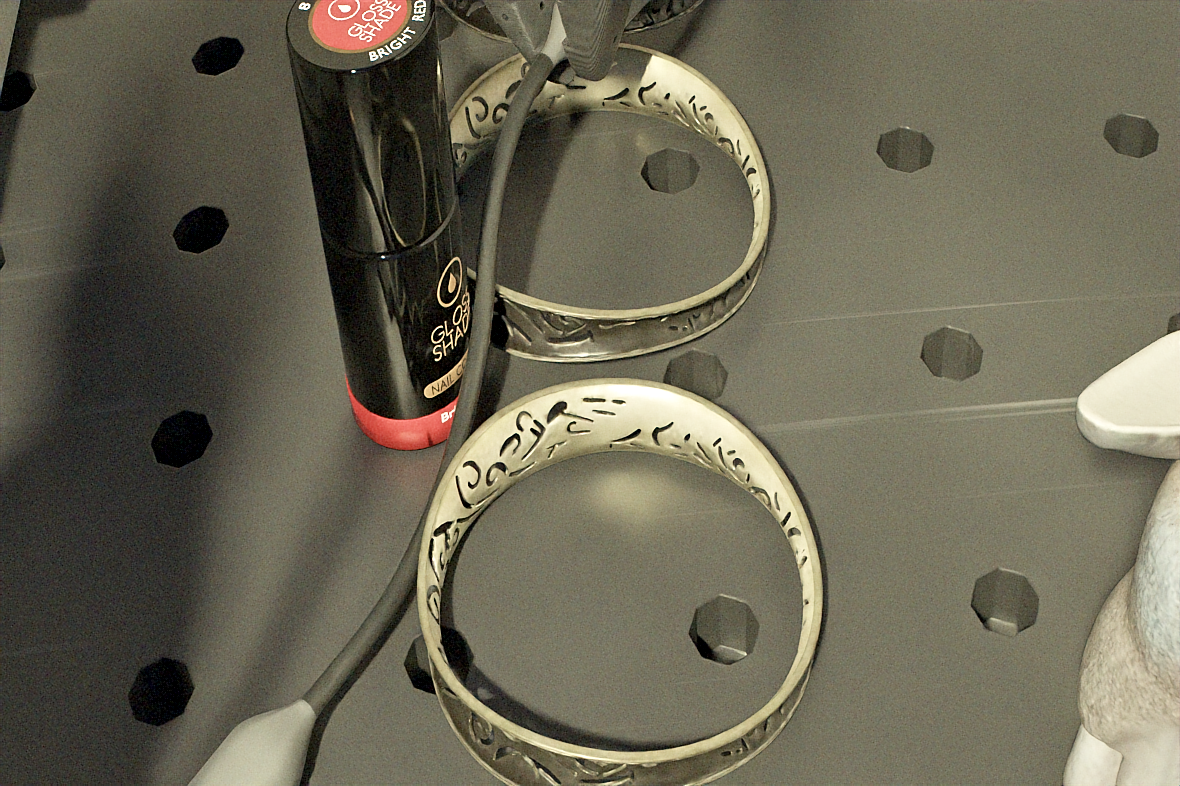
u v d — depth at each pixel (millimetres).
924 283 364
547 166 391
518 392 360
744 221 377
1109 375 233
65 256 393
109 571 348
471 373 342
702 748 299
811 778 311
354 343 339
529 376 361
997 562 329
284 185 397
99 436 366
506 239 381
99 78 423
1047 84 391
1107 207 370
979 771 308
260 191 396
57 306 386
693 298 351
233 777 306
